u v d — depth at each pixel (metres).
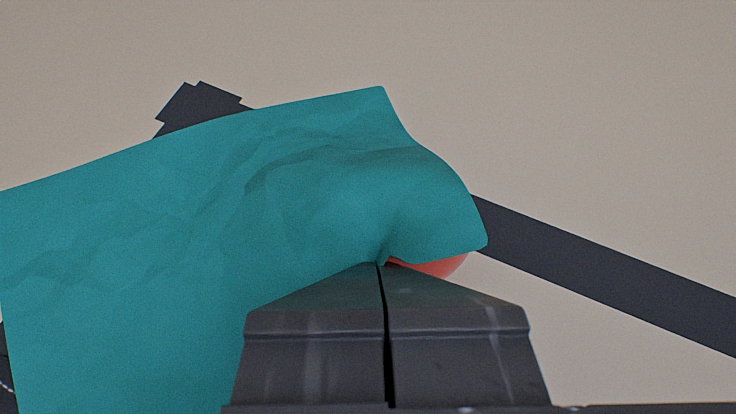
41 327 0.201
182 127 0.250
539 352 0.201
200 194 0.227
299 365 0.078
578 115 0.258
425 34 0.283
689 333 0.205
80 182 0.233
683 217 0.231
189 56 0.272
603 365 0.199
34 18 0.284
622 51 0.279
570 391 0.194
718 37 0.285
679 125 0.256
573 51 0.278
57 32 0.279
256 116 0.251
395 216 0.168
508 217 0.229
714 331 0.206
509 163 0.243
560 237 0.225
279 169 0.209
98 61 0.270
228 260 0.206
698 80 0.270
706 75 0.272
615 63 0.275
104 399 0.189
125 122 0.251
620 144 0.249
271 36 0.280
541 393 0.073
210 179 0.229
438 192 0.167
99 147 0.244
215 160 0.235
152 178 0.235
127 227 0.223
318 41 0.279
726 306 0.211
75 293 0.208
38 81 0.263
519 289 0.213
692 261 0.221
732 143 0.251
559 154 0.246
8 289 0.208
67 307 0.205
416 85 0.265
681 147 0.249
